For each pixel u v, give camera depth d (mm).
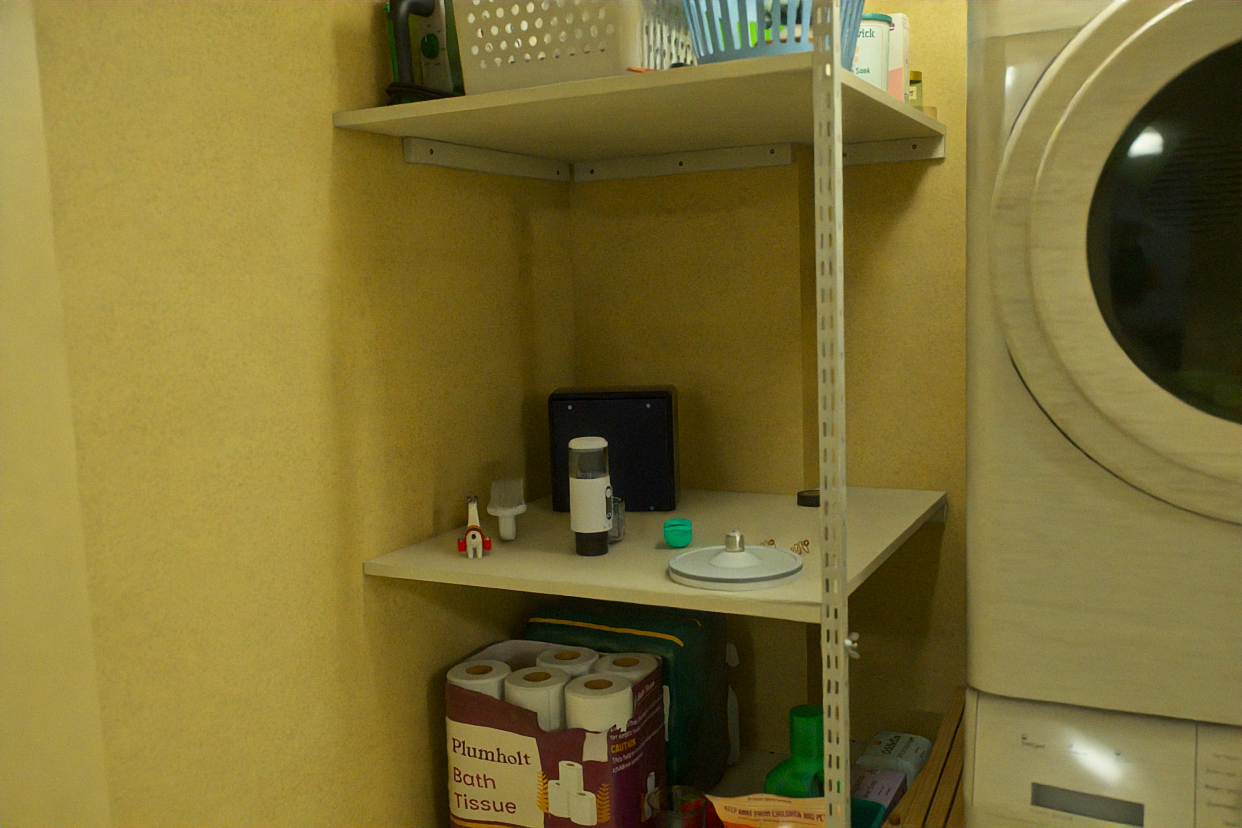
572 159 2155
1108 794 1287
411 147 1756
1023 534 1311
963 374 2043
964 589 2090
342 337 1648
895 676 2170
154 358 1350
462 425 1925
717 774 2027
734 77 1346
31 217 1056
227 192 1447
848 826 1413
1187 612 1242
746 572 1491
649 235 2168
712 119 1690
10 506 1042
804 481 2093
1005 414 1303
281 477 1544
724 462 2156
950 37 1981
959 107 1989
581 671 1826
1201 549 1228
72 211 1247
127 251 1313
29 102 1052
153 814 1363
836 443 1341
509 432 2059
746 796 1566
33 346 1060
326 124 1608
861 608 2184
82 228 1259
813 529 1805
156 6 1342
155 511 1356
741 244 2086
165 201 1360
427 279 1828
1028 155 1219
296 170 1557
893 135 1966
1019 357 1251
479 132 1738
